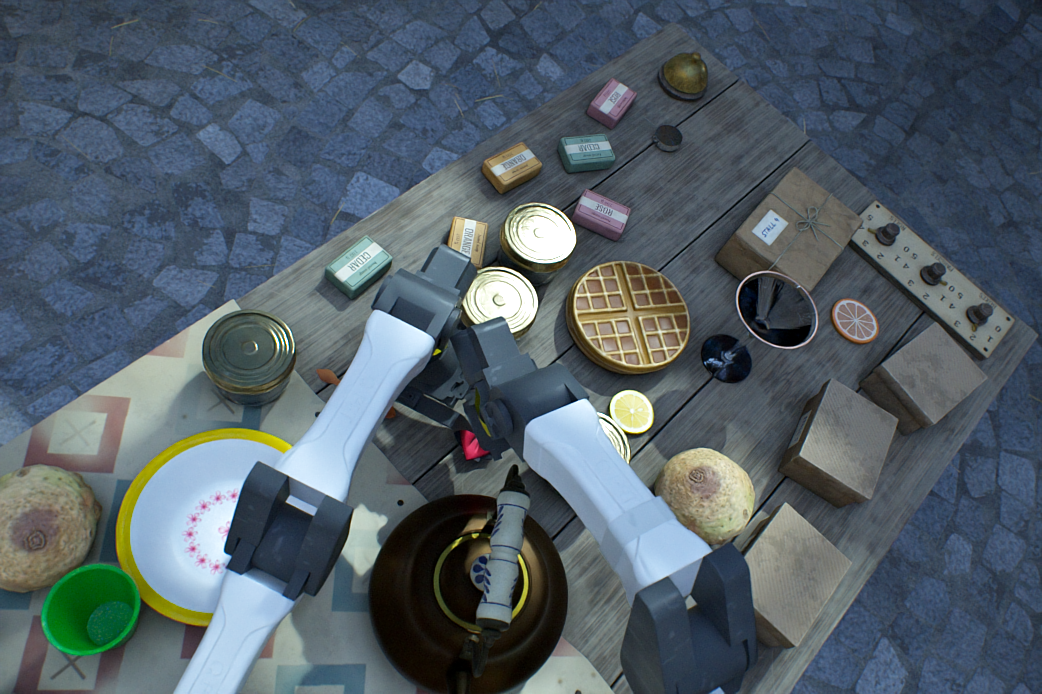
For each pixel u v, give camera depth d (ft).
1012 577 6.875
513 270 3.677
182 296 6.264
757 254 4.084
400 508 3.356
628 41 8.675
